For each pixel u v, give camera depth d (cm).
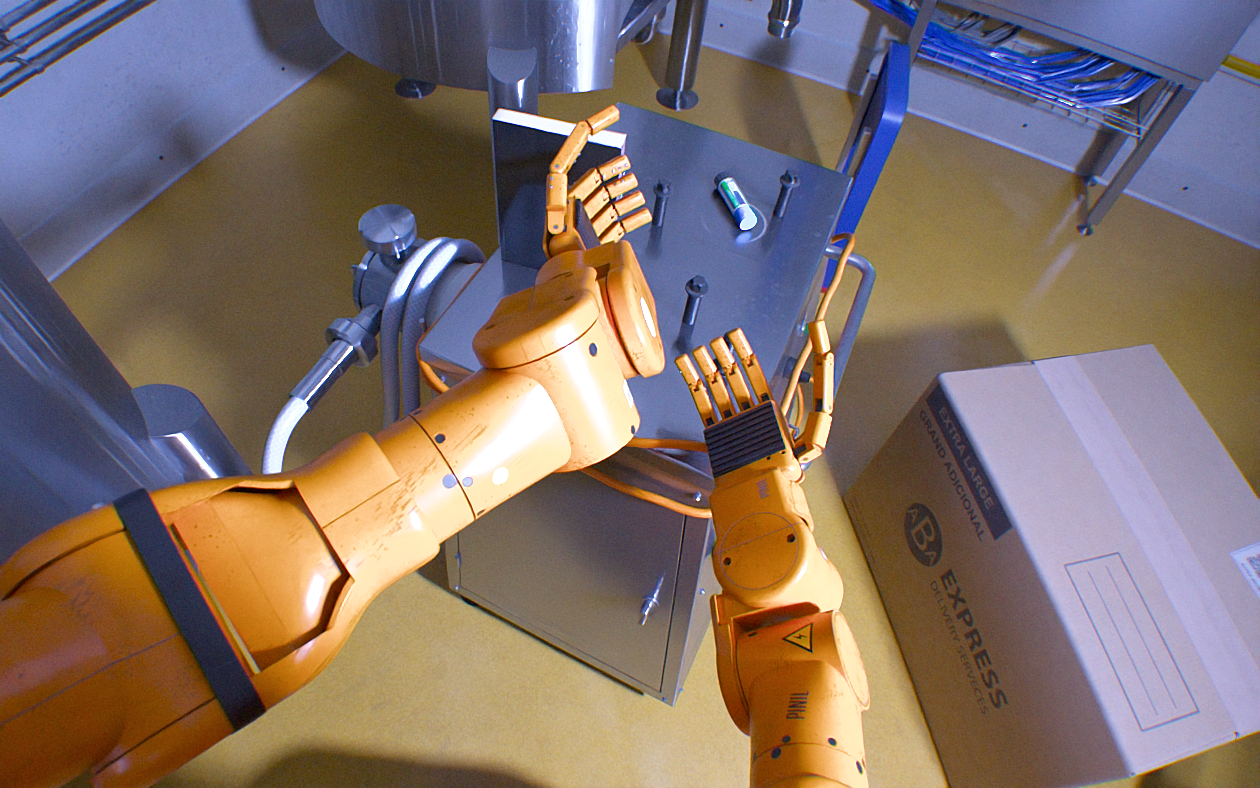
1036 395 120.1
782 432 64.8
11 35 168.3
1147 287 206.4
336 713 138.3
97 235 216.5
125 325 196.6
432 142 243.5
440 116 252.4
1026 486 109.8
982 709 117.6
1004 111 238.9
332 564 37.0
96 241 216.4
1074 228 221.4
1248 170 206.6
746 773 131.8
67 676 27.1
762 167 101.8
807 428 63.2
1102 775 89.8
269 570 36.0
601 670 143.7
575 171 74.9
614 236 69.5
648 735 136.2
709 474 73.2
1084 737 93.3
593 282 46.3
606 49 147.1
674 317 85.3
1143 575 100.4
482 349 42.1
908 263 210.8
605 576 103.4
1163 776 127.2
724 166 101.8
